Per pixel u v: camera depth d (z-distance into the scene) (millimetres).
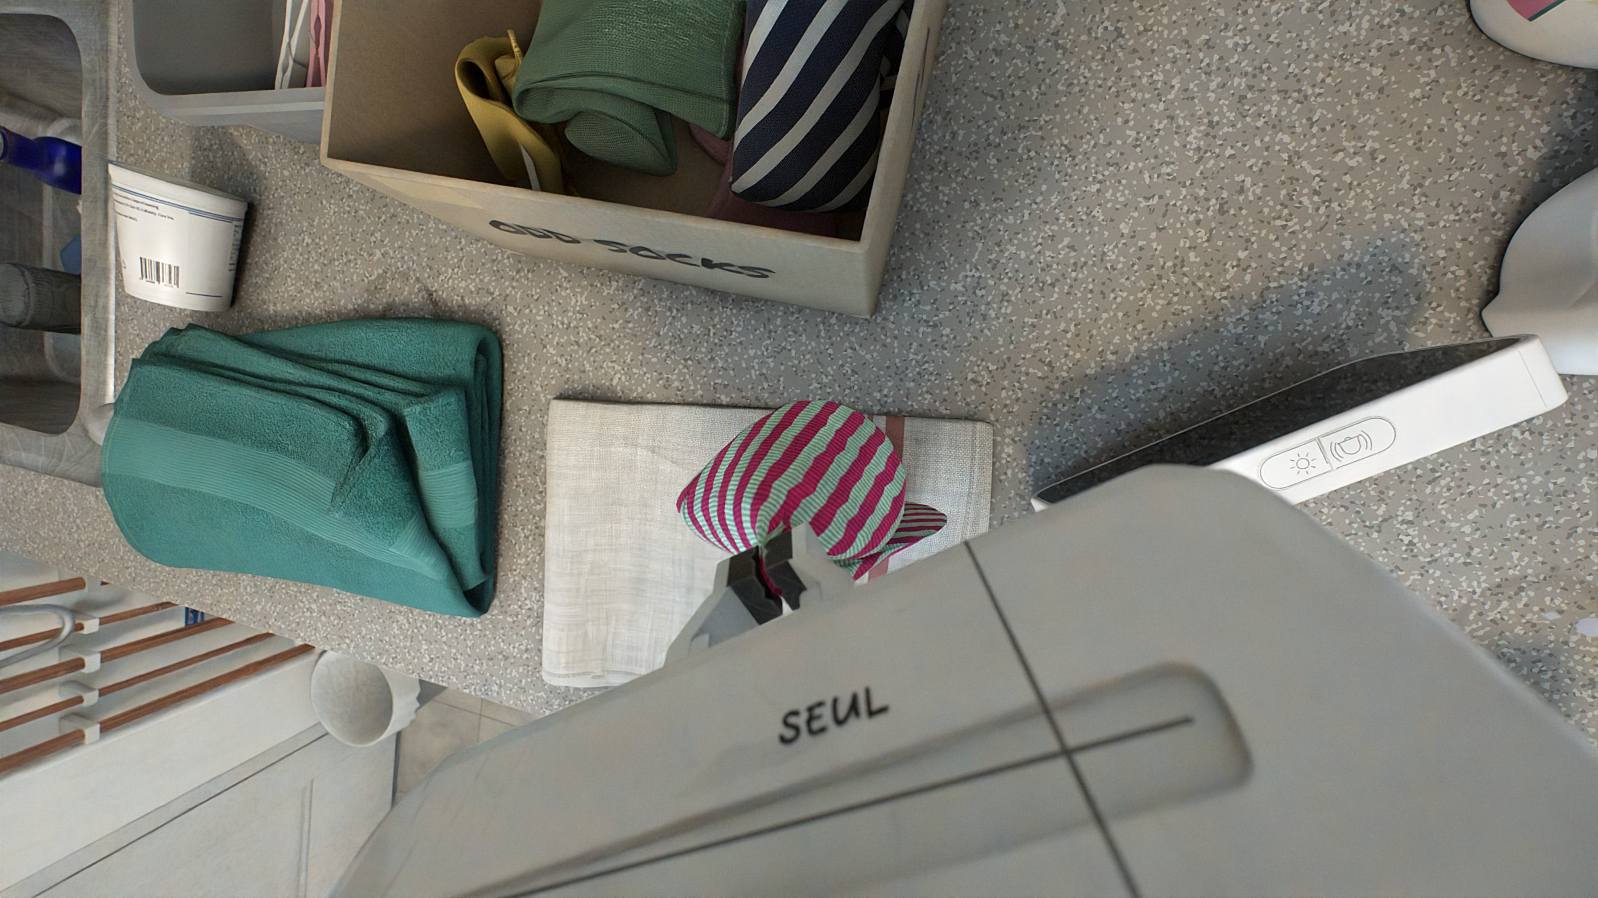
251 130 410
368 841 118
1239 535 75
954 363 318
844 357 331
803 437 195
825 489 180
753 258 243
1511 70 254
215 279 398
